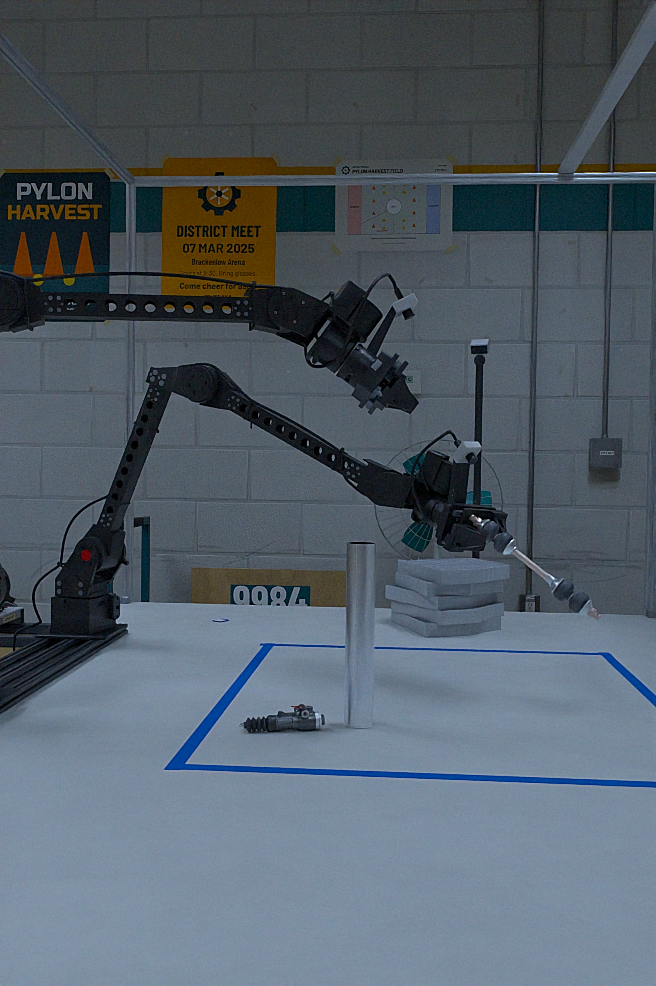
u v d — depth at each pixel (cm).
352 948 68.7
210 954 67.6
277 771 107.5
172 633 191.9
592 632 200.1
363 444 344.5
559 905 75.9
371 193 341.1
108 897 76.1
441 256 340.3
